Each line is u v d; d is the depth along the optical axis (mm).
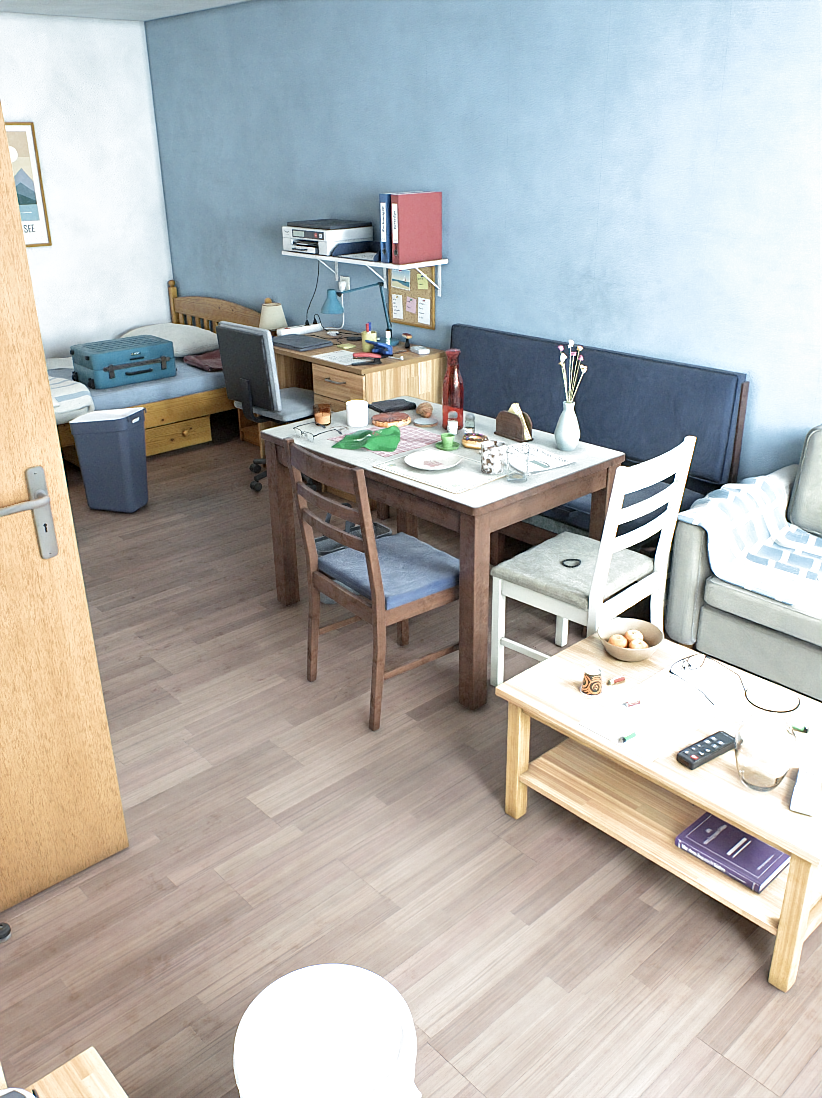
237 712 3183
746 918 2317
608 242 4024
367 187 5034
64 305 6343
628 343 4094
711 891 2197
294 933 2296
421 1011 2086
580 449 3360
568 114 3992
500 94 4223
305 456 2881
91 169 6205
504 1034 2030
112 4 5361
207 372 5884
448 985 2149
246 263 6073
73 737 2359
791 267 3475
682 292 3833
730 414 3707
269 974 2185
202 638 3657
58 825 2404
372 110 4844
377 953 2236
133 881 2465
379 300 5220
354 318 5424
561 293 4284
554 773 2607
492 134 4319
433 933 2289
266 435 3600
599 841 2577
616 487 2693
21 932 2312
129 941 2281
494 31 4151
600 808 2470
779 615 2959
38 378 2041
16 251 1935
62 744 2343
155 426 5870
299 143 5347
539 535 3963
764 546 3223
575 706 2431
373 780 2836
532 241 4322
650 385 3925
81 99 6037
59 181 6091
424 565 3135
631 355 3990
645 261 3918
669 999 2105
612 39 3746
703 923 2305
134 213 6485
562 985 2144
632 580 3073
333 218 5312
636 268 3959
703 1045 1998
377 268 5157
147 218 6557
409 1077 1566
